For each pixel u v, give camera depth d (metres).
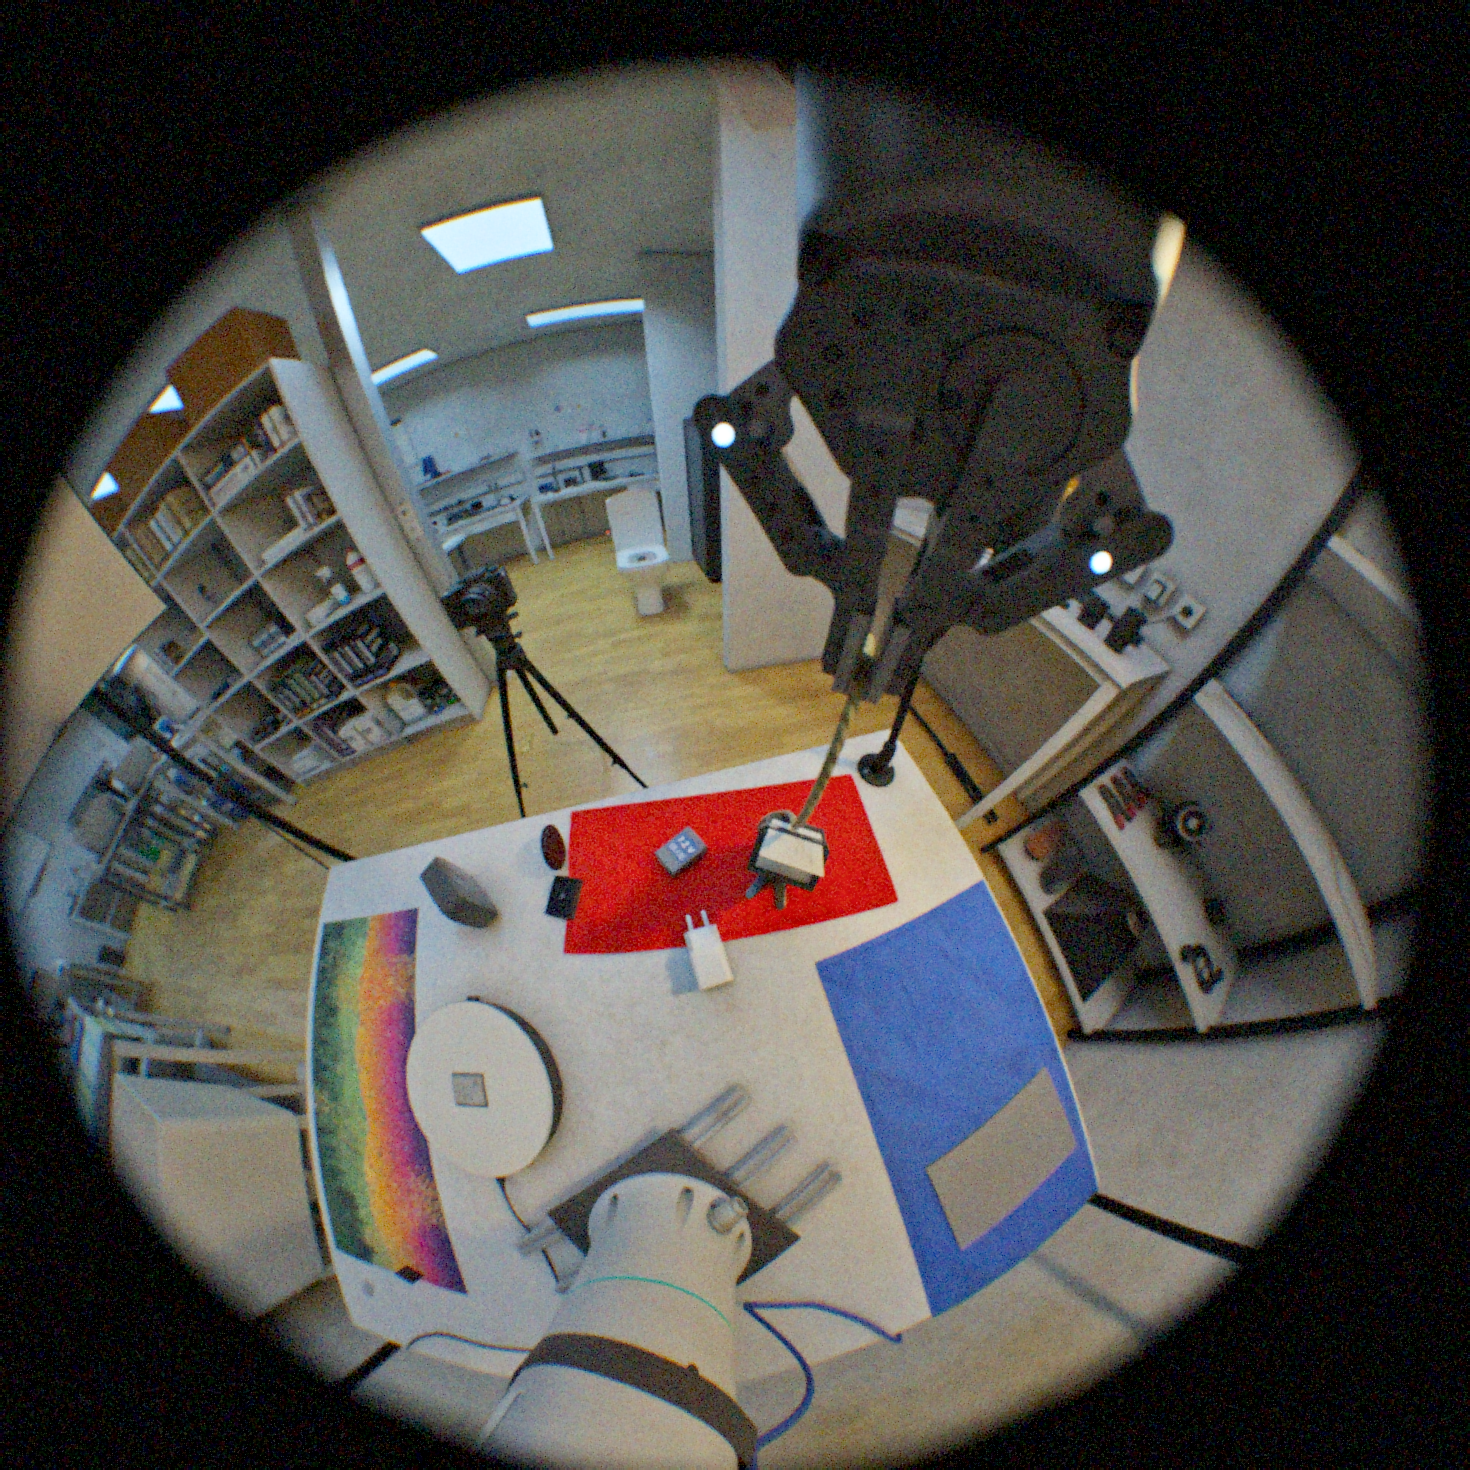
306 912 0.936
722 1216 0.136
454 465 2.273
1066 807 0.990
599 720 1.575
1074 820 0.955
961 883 0.356
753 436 0.058
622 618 2.165
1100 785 0.625
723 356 0.580
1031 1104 0.180
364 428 0.517
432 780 1.401
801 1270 0.116
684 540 2.610
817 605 1.503
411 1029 0.255
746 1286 0.107
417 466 2.073
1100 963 0.603
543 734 1.540
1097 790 0.631
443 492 2.459
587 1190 0.163
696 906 0.359
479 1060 0.223
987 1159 0.156
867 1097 0.230
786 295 0.402
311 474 0.526
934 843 0.392
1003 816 1.186
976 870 0.364
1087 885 0.803
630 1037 0.280
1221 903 0.315
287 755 1.260
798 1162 0.196
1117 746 0.727
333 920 0.321
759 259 0.301
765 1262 0.117
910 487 0.054
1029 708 1.099
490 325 1.012
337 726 1.283
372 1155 0.140
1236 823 0.308
